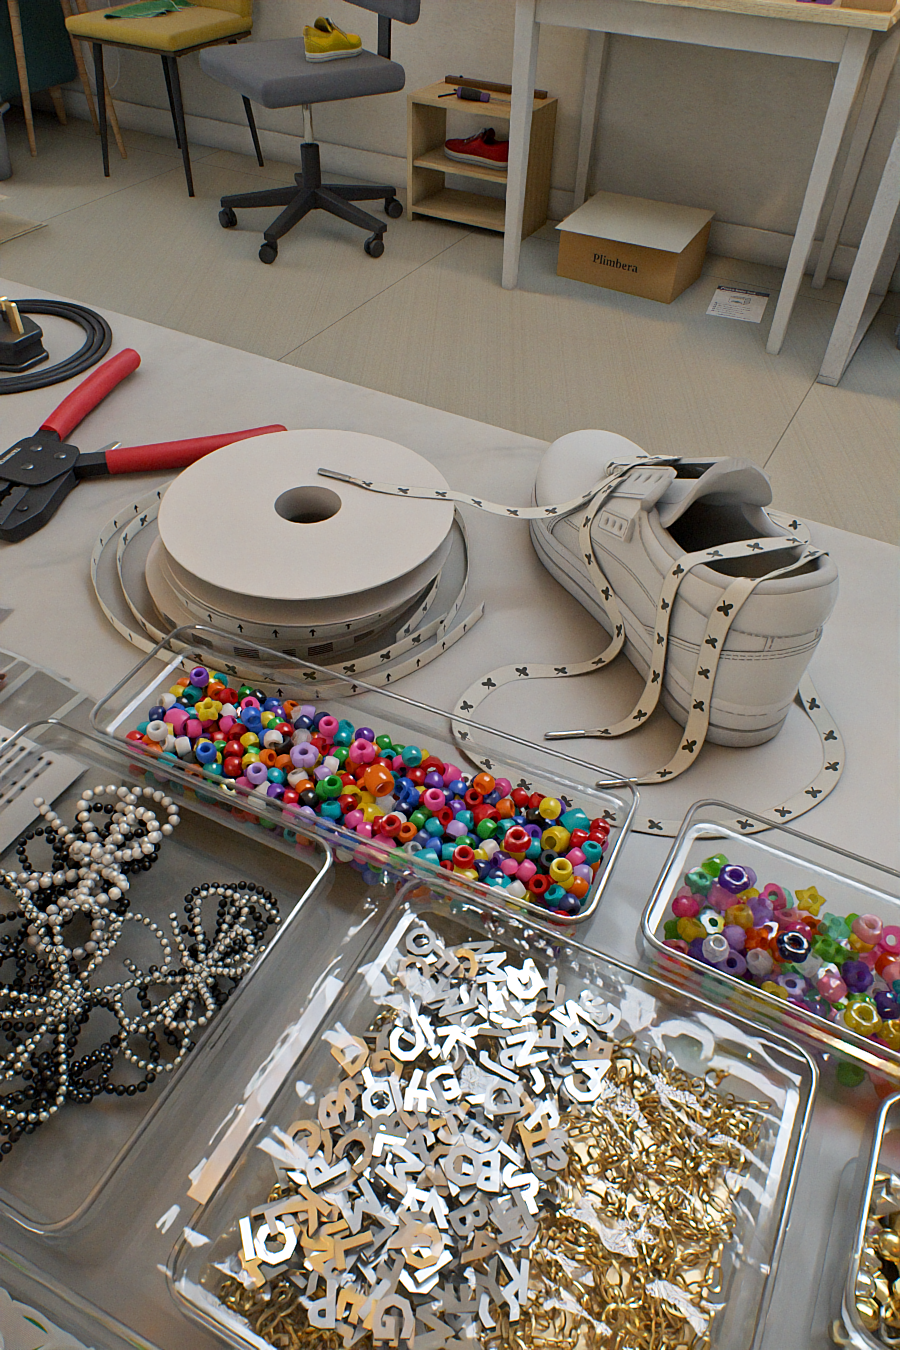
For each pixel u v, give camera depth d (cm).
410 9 256.2
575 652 51.5
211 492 51.4
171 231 298.9
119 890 34.8
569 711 48.3
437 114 300.8
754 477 44.6
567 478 54.6
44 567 55.8
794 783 45.2
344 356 240.6
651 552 45.4
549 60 285.4
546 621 53.3
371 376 233.2
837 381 233.2
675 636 45.5
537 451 66.2
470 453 65.8
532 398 227.1
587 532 50.3
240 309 259.1
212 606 47.2
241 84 255.9
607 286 274.2
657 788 44.8
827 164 214.5
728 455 210.4
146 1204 31.7
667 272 262.5
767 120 267.1
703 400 228.1
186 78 349.8
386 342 246.7
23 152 351.4
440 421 68.9
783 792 44.8
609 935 39.2
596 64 269.8
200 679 44.0
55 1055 34.5
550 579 56.0
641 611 48.3
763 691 43.8
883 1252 30.1
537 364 239.7
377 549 48.1
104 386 68.8
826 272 273.8
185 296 264.3
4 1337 26.9
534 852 38.3
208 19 304.8
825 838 43.0
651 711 47.3
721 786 45.0
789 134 266.6
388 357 240.7
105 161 330.9
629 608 49.7
